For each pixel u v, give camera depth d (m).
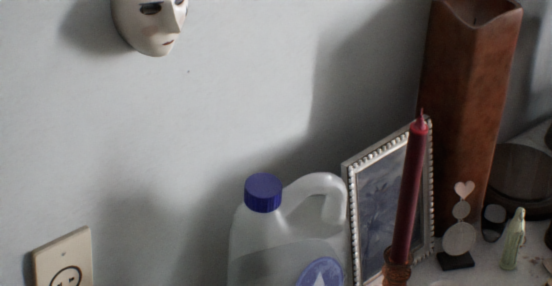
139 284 1.450
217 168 1.438
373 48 1.526
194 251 1.490
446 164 1.580
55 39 1.173
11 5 1.118
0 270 1.282
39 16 1.146
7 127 1.189
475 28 1.457
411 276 1.595
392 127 1.646
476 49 1.473
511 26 1.490
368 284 1.553
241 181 1.482
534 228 1.685
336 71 1.498
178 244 1.462
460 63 1.492
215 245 1.512
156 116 1.322
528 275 1.610
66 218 1.309
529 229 1.683
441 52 1.520
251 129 1.444
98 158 1.295
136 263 1.427
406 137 1.509
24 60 1.161
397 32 1.543
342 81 1.517
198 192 1.437
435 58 1.533
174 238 1.451
